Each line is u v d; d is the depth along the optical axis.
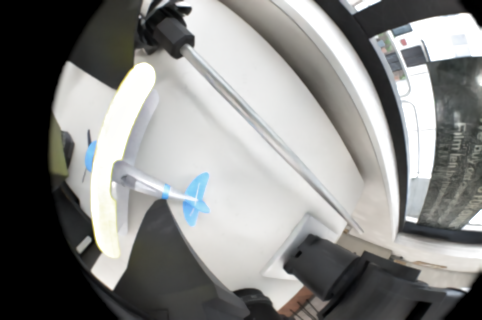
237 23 0.091
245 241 0.100
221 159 0.093
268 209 0.113
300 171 0.089
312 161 0.139
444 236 0.212
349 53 0.121
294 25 0.095
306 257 0.104
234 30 0.091
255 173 0.107
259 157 0.109
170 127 0.072
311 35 0.097
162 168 0.069
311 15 0.089
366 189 0.262
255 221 0.106
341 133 0.188
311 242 0.117
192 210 0.070
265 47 0.109
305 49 0.115
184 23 0.057
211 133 0.089
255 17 0.102
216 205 0.090
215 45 0.084
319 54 0.111
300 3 0.083
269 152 0.113
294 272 0.102
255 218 0.106
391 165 0.198
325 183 0.151
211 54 0.083
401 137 0.183
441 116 0.112
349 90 0.125
